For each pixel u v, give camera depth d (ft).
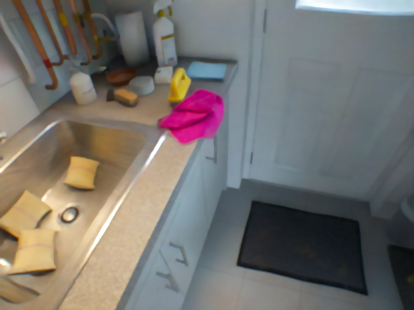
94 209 2.194
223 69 2.947
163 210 1.533
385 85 3.092
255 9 2.998
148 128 2.159
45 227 2.046
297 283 3.679
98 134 2.346
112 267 1.247
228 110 3.803
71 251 1.871
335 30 2.847
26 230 1.838
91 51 3.106
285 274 3.783
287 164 4.785
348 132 3.822
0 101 2.054
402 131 3.452
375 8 2.558
